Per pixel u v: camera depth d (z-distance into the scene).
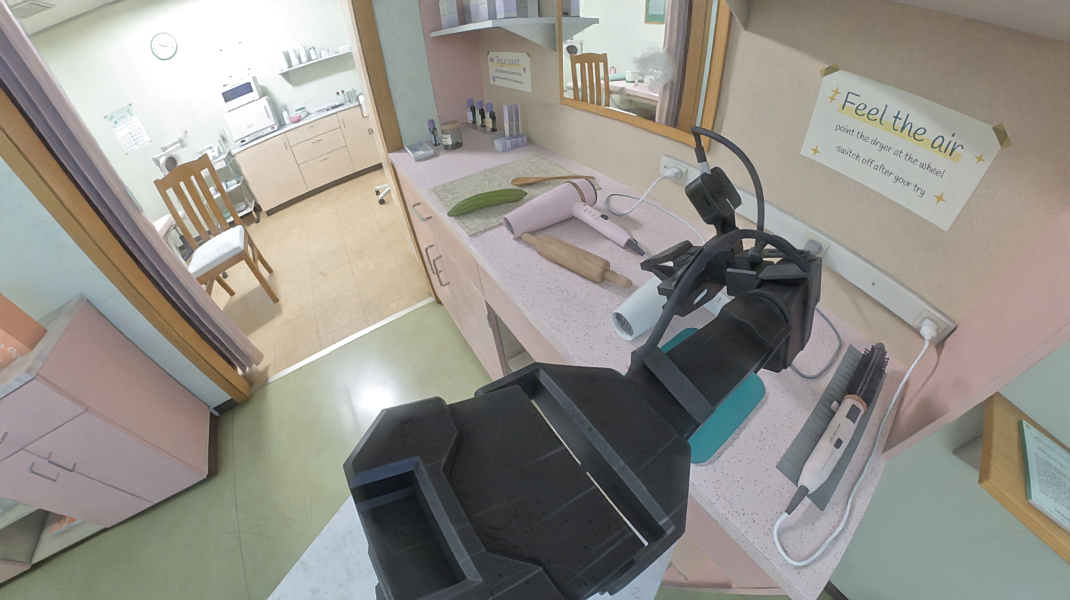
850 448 0.315
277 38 2.151
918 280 0.332
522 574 0.079
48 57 0.934
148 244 0.837
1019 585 0.210
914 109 0.254
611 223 0.632
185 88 1.853
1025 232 0.185
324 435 1.212
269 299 1.867
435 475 0.099
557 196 0.659
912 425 0.269
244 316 1.759
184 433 0.923
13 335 0.365
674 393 0.151
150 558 0.693
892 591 0.463
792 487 0.301
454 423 0.119
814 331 0.462
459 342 1.568
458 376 1.431
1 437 0.331
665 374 0.158
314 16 2.230
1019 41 0.125
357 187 3.030
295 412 1.284
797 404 0.376
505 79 1.048
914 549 0.408
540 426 0.135
